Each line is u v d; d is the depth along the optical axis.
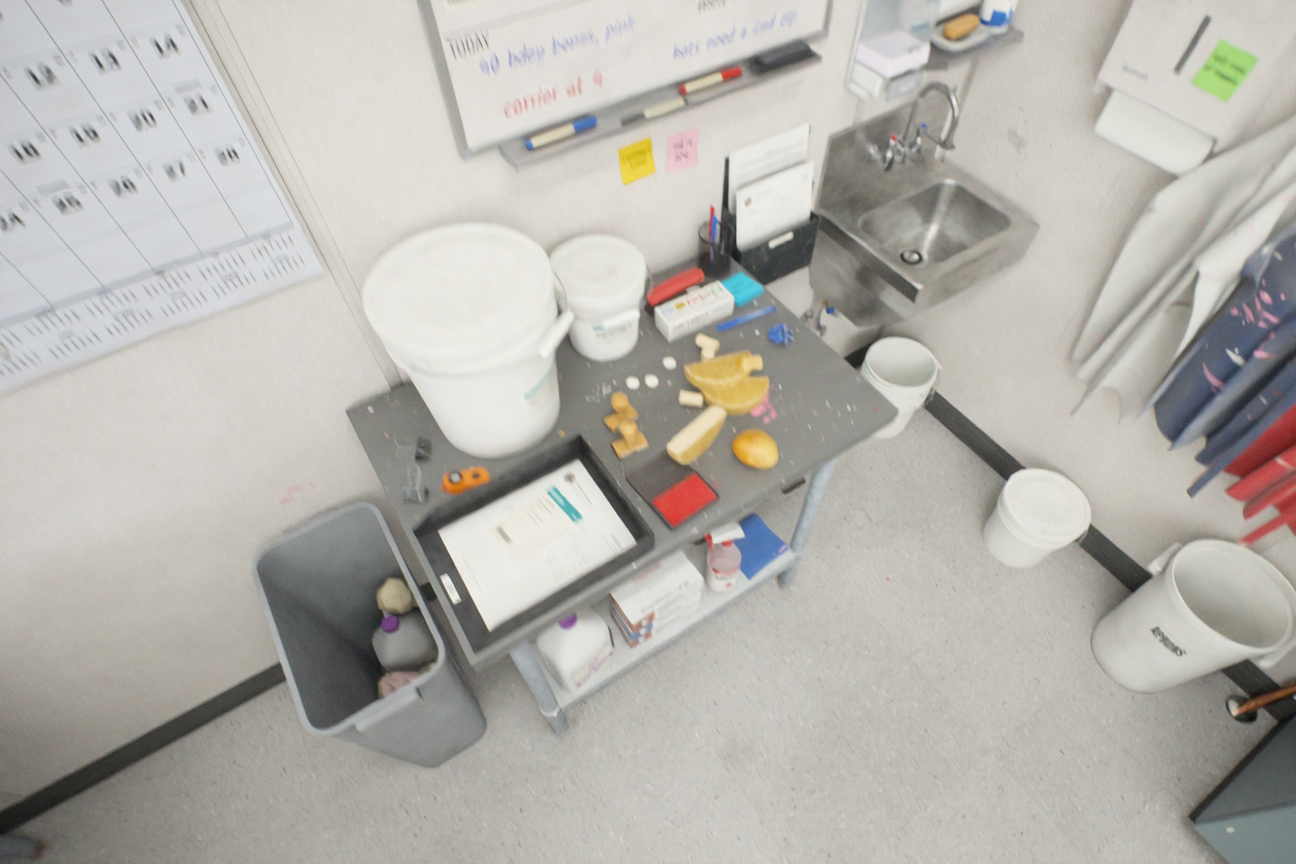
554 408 1.304
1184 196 1.430
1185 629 1.602
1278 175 1.238
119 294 0.989
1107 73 1.380
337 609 1.729
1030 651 1.957
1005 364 2.081
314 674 1.423
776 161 1.556
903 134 1.739
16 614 1.290
